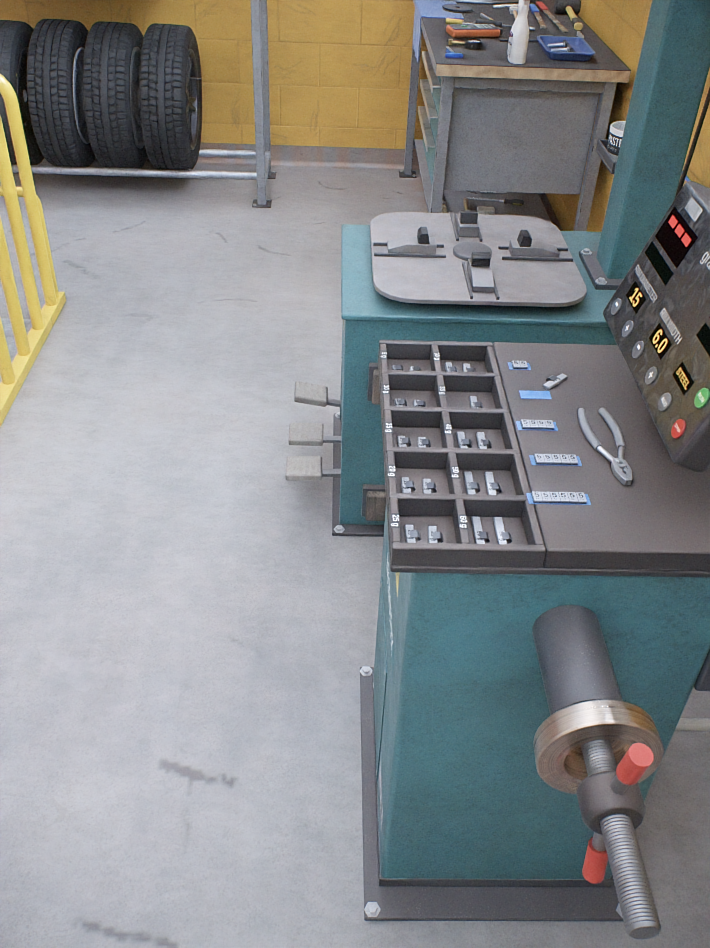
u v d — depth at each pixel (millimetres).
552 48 3169
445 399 1382
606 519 1168
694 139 2338
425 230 2196
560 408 1370
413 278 2114
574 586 1174
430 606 1194
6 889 1649
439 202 3288
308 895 1661
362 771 1857
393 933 1612
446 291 2067
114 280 3588
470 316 2064
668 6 1841
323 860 1715
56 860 1695
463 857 1608
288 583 2293
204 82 4451
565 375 1434
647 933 904
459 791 1474
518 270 2170
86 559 2335
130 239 3900
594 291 2189
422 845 1580
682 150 2019
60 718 1946
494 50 3129
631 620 1217
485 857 1609
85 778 1834
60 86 3828
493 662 1269
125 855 1708
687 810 1827
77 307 3401
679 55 1893
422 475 1281
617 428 1311
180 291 3535
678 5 1833
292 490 2589
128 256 3766
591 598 1189
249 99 4505
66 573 2292
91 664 2065
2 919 1606
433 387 1452
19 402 2888
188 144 4029
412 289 2069
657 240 1316
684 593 1185
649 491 1218
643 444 1304
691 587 1178
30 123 4217
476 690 1308
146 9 4242
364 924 1623
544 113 3135
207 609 2212
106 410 2871
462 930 1621
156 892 1655
